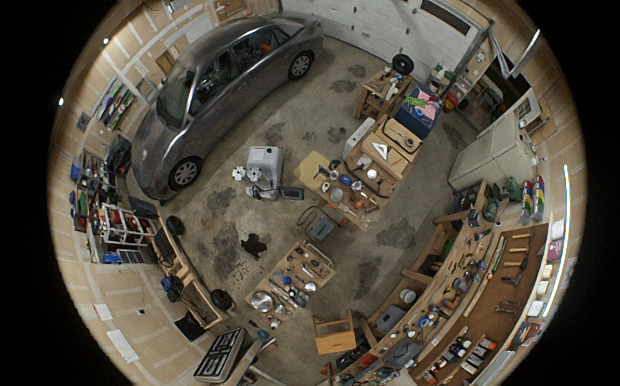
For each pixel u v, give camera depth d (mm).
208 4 1952
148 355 518
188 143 2037
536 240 624
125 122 2276
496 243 1310
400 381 877
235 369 1108
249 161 2325
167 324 1321
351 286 2220
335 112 2917
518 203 1186
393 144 1898
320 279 1494
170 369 606
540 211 691
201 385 711
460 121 2917
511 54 864
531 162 938
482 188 1720
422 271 1994
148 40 1480
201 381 740
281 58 2336
